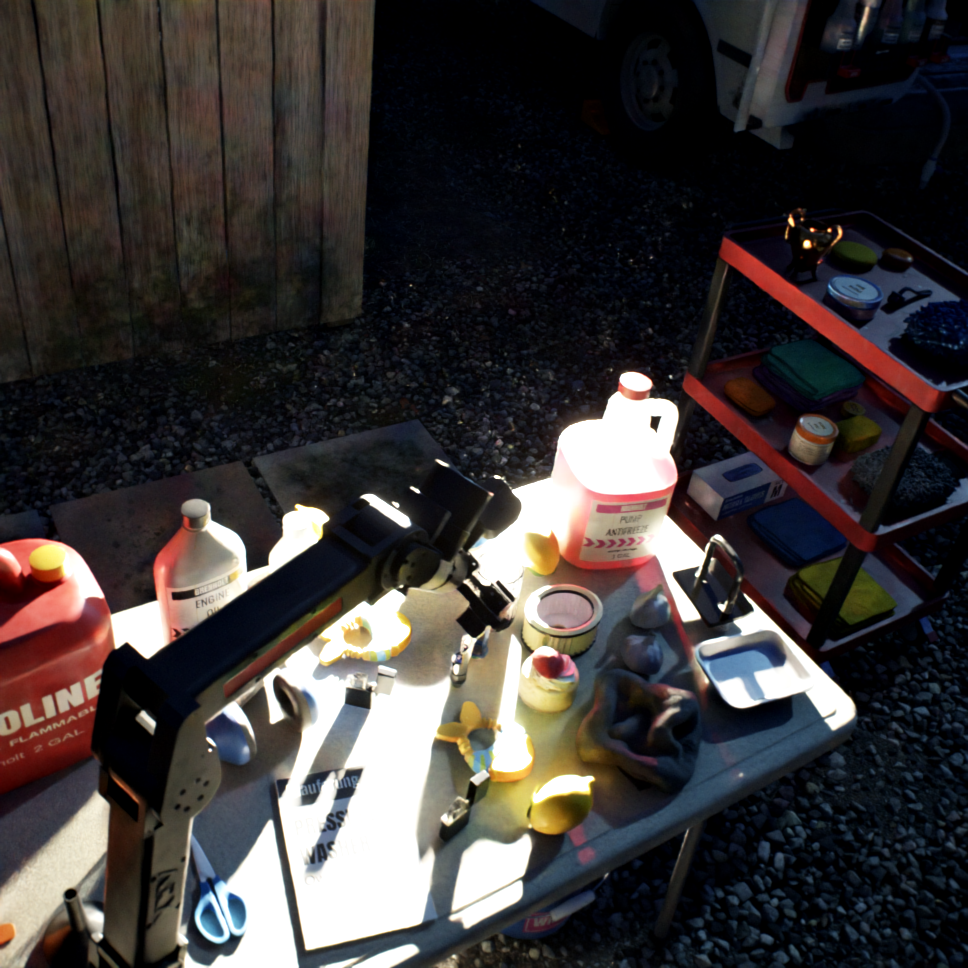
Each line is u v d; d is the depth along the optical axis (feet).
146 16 8.029
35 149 8.213
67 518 8.350
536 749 4.251
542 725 4.348
